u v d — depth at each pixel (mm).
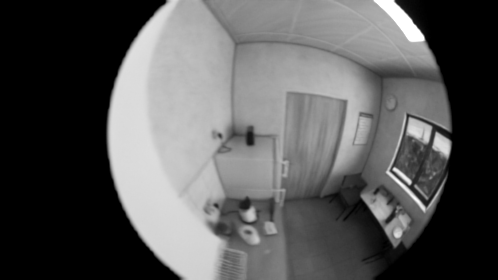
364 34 418
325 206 1670
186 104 429
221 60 731
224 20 438
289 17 501
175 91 318
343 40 670
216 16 350
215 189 734
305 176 1704
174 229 59
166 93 258
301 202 1829
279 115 1278
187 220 106
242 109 1221
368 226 914
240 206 666
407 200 439
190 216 121
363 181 1620
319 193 1918
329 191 1853
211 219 540
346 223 1176
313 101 1301
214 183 736
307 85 1175
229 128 1169
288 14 461
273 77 1123
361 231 887
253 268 275
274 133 1349
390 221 401
